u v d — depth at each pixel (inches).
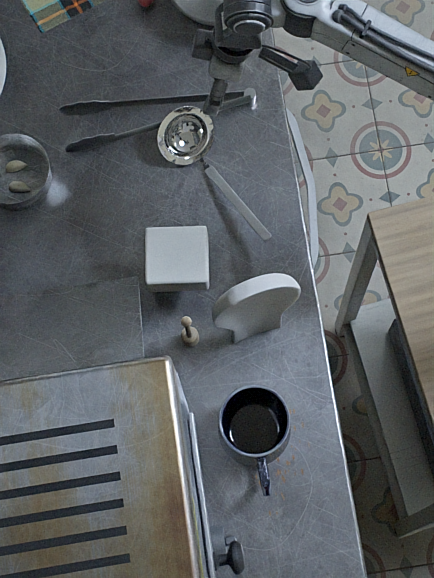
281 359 60.40
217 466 59.02
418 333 66.52
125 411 46.50
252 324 58.37
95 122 63.59
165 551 45.18
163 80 64.23
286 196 62.61
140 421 46.40
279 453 57.59
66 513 45.50
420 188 100.03
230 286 61.35
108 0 65.39
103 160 63.05
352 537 58.21
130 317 56.40
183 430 48.33
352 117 101.61
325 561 57.92
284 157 63.16
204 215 62.31
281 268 61.61
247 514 58.45
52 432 46.26
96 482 45.79
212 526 55.18
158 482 45.82
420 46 47.71
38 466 45.93
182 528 45.39
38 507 45.56
